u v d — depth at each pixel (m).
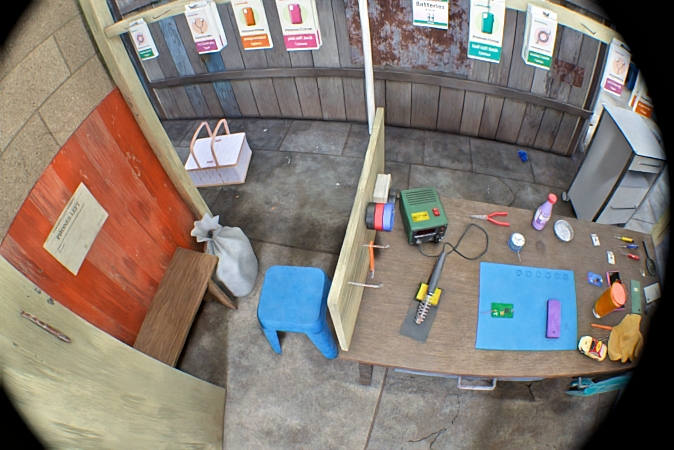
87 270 1.075
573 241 0.890
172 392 1.028
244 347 1.657
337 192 2.206
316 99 2.529
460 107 2.181
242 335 1.701
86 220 1.053
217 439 1.277
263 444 1.314
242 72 2.443
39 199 0.815
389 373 1.467
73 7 0.821
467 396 1.306
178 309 1.381
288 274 1.398
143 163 1.344
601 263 0.808
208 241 1.612
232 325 1.744
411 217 0.958
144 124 1.251
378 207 0.721
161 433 0.877
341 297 0.593
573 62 1.461
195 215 1.786
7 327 0.398
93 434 0.559
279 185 2.321
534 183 2.003
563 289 0.800
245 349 1.650
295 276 1.388
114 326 1.228
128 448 0.677
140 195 1.357
